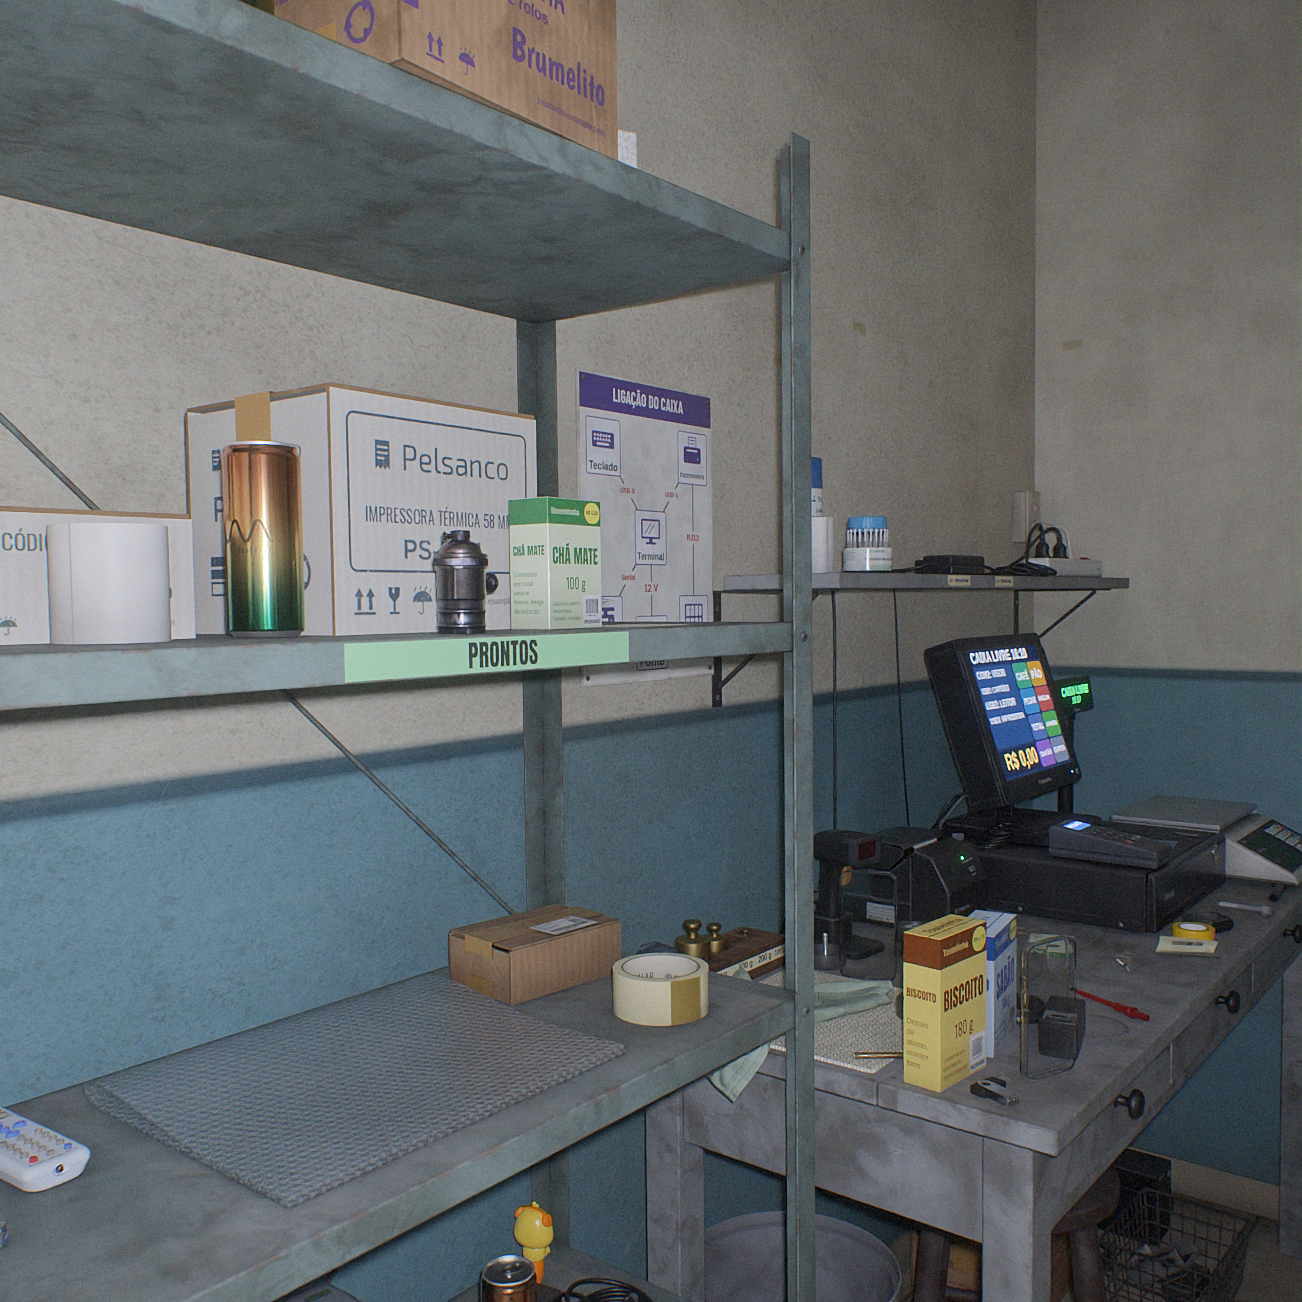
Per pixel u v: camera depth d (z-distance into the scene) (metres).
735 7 1.847
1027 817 2.187
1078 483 2.749
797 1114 1.284
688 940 1.623
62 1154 0.898
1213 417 2.564
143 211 1.059
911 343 2.320
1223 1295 2.207
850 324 2.139
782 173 1.278
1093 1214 1.637
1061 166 2.740
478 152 0.929
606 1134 1.672
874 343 2.208
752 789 1.932
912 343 2.324
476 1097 1.040
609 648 1.034
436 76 0.863
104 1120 1.002
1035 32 2.756
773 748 1.977
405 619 1.020
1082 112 2.705
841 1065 1.357
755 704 1.933
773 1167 1.459
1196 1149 2.656
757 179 1.904
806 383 1.264
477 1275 1.487
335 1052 1.148
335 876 1.310
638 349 1.686
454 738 1.438
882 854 1.906
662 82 1.714
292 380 1.253
